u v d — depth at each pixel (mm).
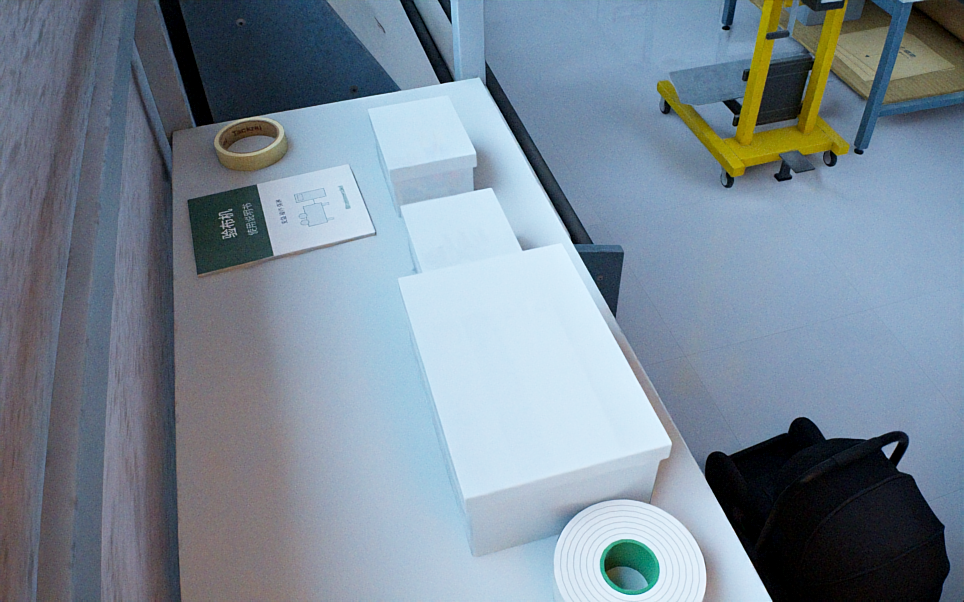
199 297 894
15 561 426
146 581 661
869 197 3557
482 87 1194
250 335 850
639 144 3904
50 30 718
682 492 699
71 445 440
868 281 3179
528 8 4990
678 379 2860
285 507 701
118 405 703
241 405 783
